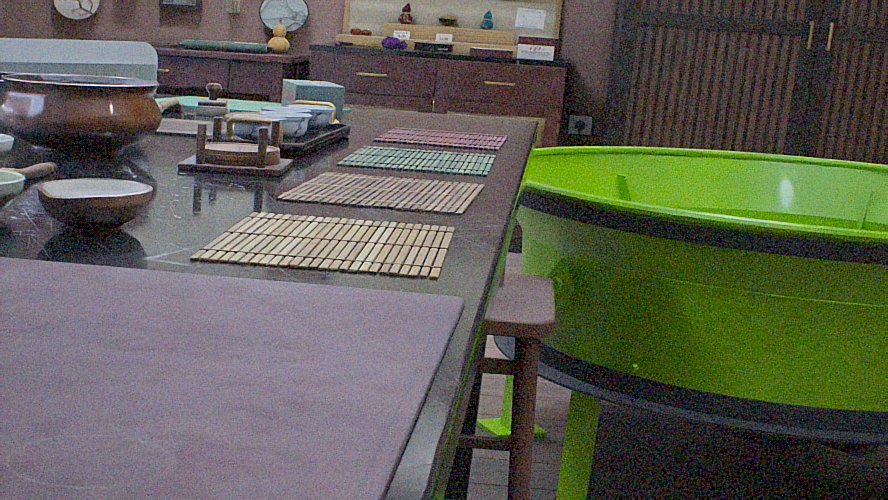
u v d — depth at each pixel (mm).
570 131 5241
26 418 498
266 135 1257
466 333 694
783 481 2643
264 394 552
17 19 5338
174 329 649
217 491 439
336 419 525
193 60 4993
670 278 2143
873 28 4476
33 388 537
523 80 4814
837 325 2061
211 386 558
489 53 4841
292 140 1531
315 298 738
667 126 4627
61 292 710
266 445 488
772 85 4555
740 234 2002
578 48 5170
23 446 468
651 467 2679
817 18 4485
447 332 681
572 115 5226
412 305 737
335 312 708
